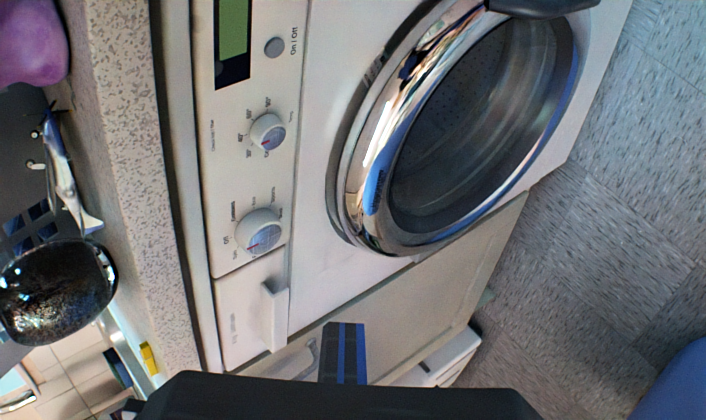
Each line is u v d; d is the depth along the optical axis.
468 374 1.823
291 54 0.473
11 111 0.524
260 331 0.747
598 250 1.218
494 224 1.090
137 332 0.661
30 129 0.529
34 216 0.687
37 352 1.296
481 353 1.721
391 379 1.323
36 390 1.337
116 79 0.330
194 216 0.525
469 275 1.219
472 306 1.374
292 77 0.493
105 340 1.455
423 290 1.083
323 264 0.752
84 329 1.376
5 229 0.670
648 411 0.930
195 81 0.431
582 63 0.781
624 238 1.148
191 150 0.470
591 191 1.175
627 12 0.915
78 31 0.317
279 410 0.137
